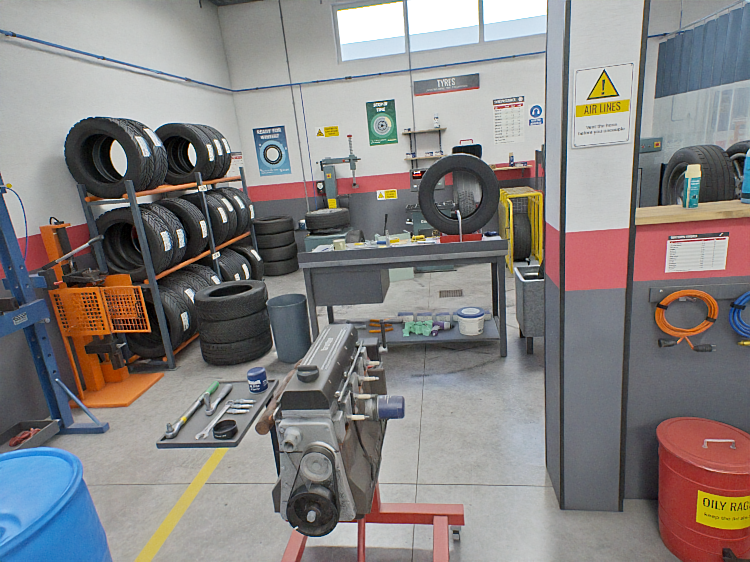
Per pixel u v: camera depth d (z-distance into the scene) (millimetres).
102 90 4278
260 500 2433
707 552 1818
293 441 1183
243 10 6595
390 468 2567
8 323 2810
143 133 3830
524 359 3644
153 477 2707
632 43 1640
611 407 2020
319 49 6606
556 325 2017
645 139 5648
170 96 5328
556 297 1985
